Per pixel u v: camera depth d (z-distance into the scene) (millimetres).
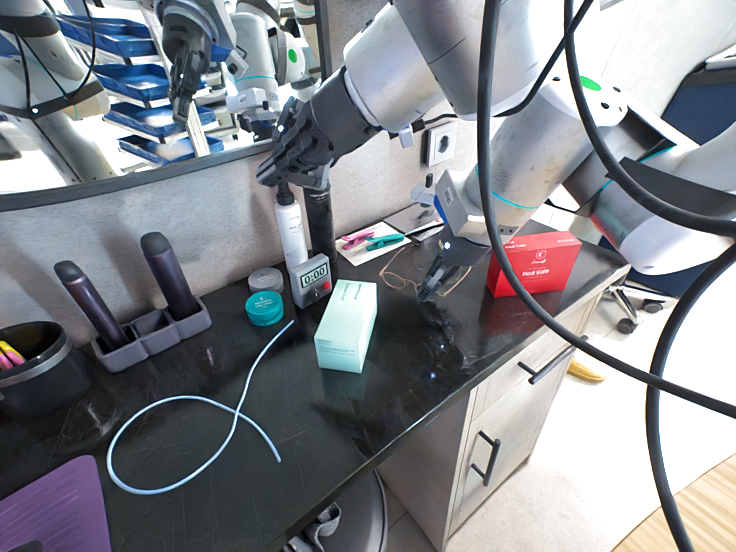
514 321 661
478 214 493
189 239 697
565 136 416
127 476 495
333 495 472
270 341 649
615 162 197
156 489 480
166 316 658
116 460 512
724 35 1546
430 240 861
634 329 1661
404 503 1174
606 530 1165
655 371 208
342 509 742
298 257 753
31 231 570
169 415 553
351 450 500
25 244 573
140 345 615
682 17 1332
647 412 211
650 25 1255
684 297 197
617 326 1689
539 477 1256
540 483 1243
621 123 461
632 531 611
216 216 706
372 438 511
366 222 943
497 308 686
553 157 433
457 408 711
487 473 830
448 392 559
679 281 1803
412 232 878
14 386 527
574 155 432
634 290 1735
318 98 427
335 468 484
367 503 753
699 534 619
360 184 874
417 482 1021
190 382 594
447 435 784
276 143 501
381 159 877
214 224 711
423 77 372
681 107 1589
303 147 461
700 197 397
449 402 563
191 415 551
